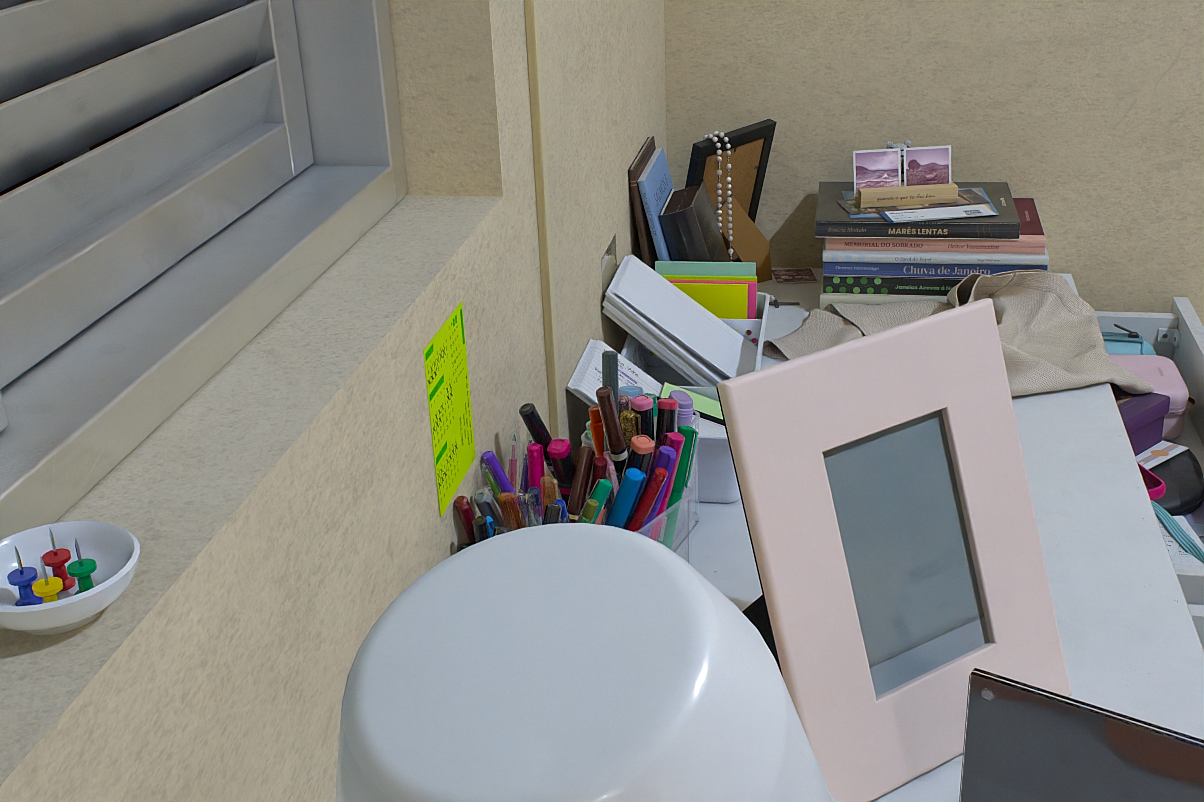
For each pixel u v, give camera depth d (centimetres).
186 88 73.0
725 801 14.0
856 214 144.8
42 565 44.7
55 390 56.5
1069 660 90.6
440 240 81.0
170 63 69.9
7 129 56.9
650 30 144.2
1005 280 139.5
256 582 54.4
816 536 76.8
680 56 154.6
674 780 13.6
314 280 74.9
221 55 76.0
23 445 52.0
